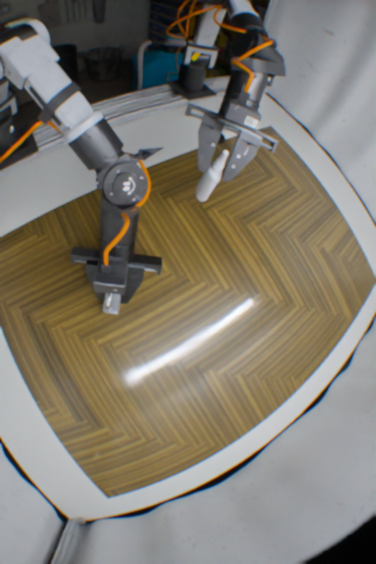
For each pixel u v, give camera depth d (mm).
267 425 330
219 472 288
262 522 101
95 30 1660
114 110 635
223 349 399
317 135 637
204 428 336
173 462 305
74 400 355
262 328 414
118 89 1924
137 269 364
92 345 398
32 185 526
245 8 217
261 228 498
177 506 233
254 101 257
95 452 311
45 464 288
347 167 572
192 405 357
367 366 297
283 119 679
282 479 184
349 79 379
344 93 430
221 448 314
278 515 98
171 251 471
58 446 311
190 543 106
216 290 443
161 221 496
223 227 495
